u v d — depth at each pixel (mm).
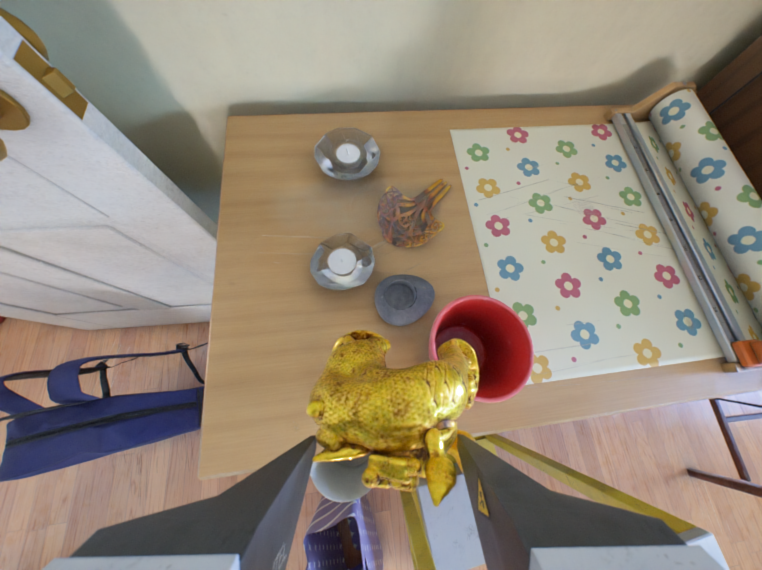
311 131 471
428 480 90
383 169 457
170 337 1066
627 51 488
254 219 411
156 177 370
